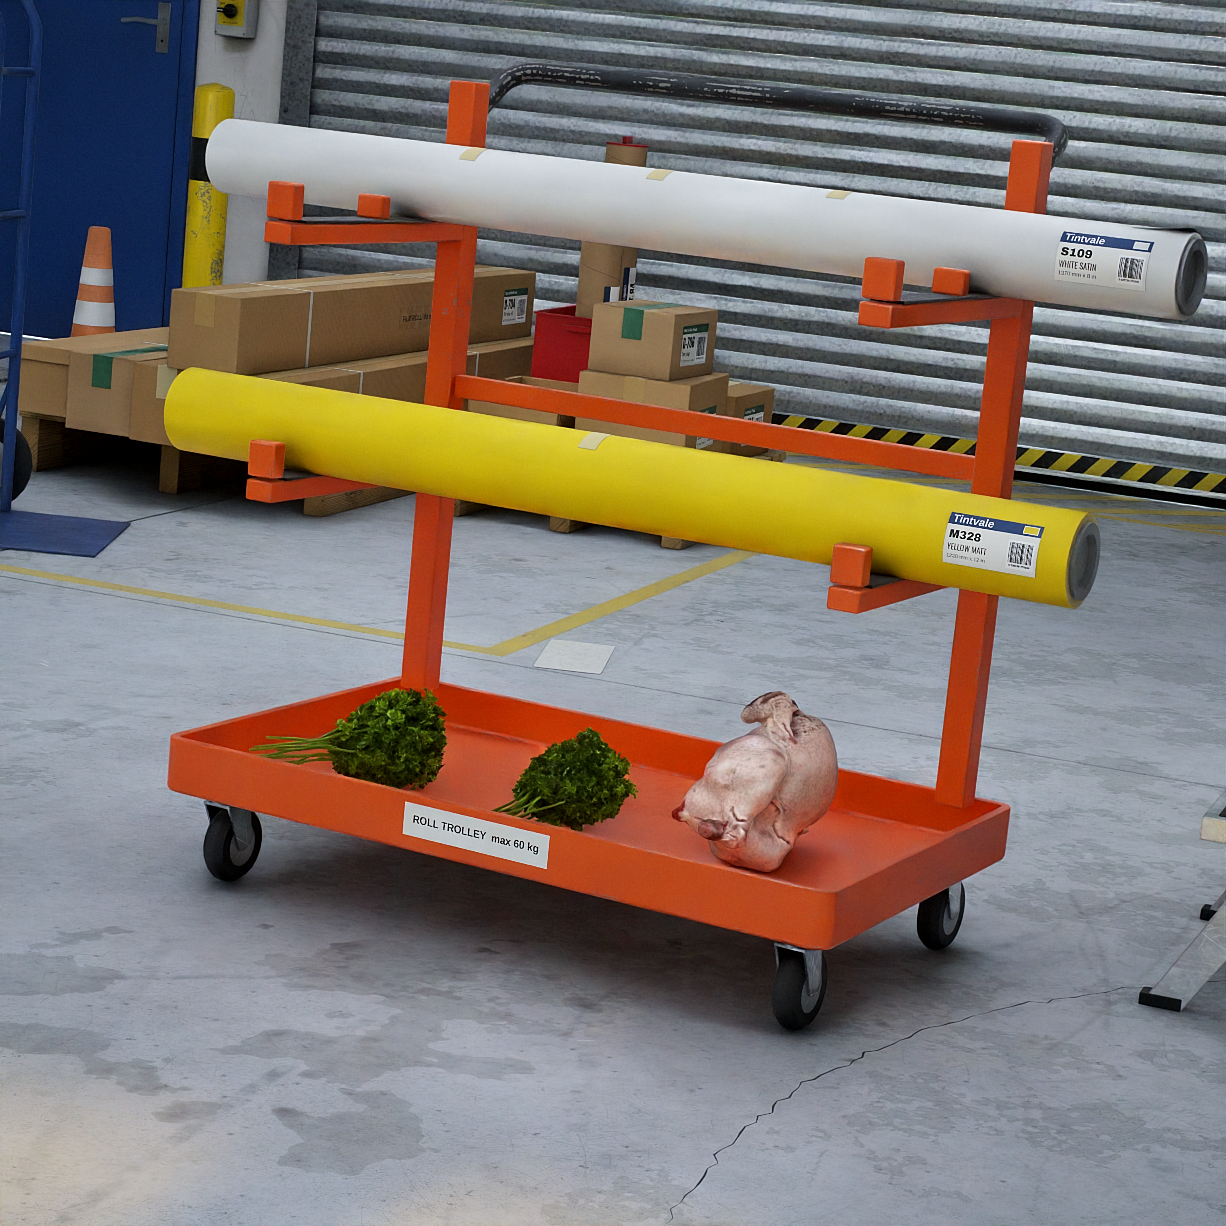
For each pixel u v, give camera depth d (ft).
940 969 12.146
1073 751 16.364
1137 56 26.304
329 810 11.827
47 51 30.359
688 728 16.028
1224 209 26.214
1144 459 26.796
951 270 11.261
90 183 30.402
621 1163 9.709
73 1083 9.953
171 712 15.272
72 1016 10.603
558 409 12.952
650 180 12.109
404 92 28.833
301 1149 9.567
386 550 20.542
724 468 11.391
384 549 20.574
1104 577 22.307
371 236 12.412
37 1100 9.770
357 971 11.408
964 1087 10.755
